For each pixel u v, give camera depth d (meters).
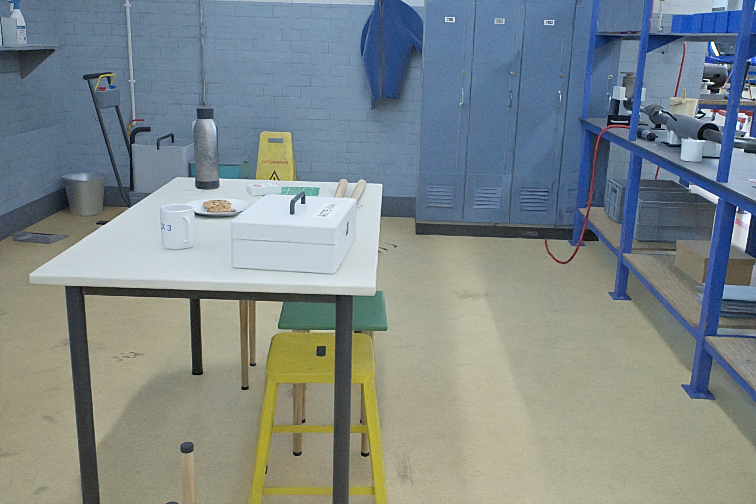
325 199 1.987
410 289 4.022
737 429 2.657
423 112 4.893
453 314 3.678
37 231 4.931
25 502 2.132
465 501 2.197
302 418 2.604
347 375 1.787
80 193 5.303
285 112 5.443
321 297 1.743
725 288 3.124
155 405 2.702
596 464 2.410
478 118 4.890
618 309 3.815
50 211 5.343
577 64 4.779
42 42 5.131
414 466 2.368
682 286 3.404
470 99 4.860
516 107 4.863
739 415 2.758
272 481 2.267
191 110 5.464
